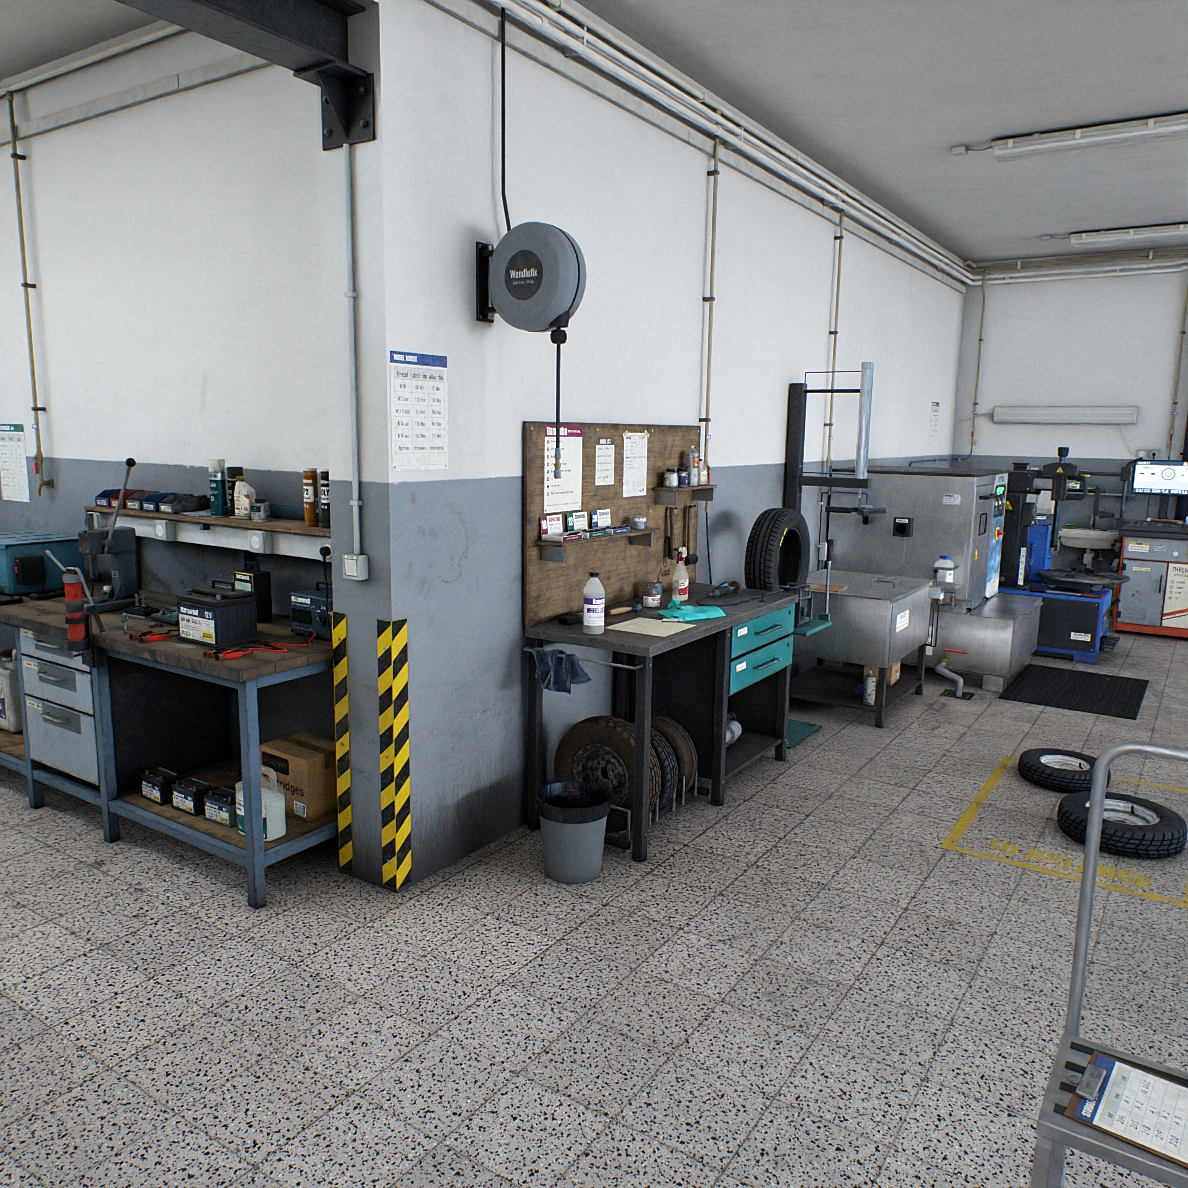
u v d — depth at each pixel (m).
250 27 2.684
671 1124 2.336
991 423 9.474
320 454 3.829
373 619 3.348
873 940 3.201
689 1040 2.660
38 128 4.595
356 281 3.179
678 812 4.249
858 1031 2.712
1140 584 8.142
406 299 3.196
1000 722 5.662
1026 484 7.455
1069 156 5.770
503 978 2.945
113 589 4.180
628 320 4.360
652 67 4.219
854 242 6.711
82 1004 2.779
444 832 3.653
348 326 3.196
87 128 4.423
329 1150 2.235
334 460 3.353
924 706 5.970
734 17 3.910
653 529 4.417
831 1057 2.597
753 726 5.036
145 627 3.789
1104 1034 2.716
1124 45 4.126
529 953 3.088
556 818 3.496
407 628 3.366
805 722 5.560
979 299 9.386
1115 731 5.524
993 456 9.504
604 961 3.048
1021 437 9.339
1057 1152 1.900
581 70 3.819
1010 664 6.272
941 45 4.158
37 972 2.937
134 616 3.987
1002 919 3.354
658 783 3.850
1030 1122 2.363
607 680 4.539
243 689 3.210
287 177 3.726
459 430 3.484
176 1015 2.735
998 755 5.076
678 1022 2.740
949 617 6.439
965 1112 2.394
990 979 2.982
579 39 3.710
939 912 3.396
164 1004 2.786
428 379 3.320
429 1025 2.708
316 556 3.623
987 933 3.258
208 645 3.473
